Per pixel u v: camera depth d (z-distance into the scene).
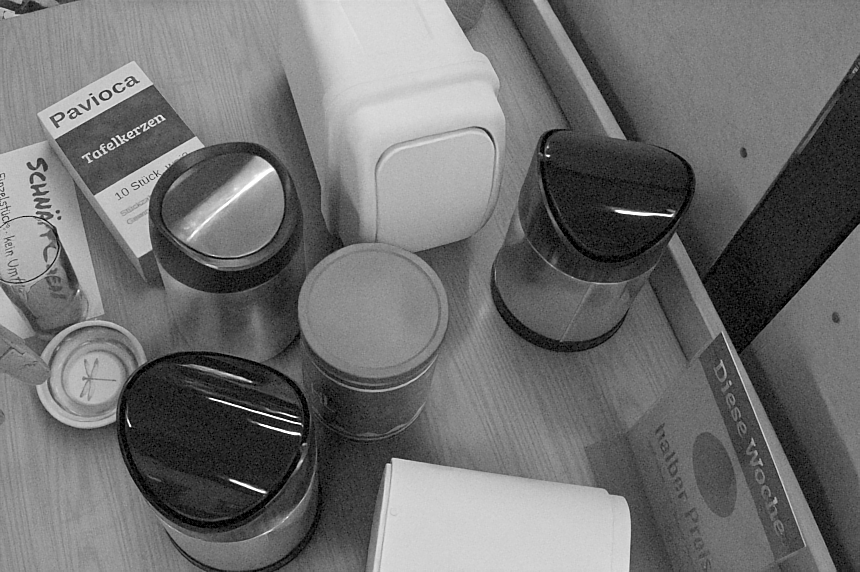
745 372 0.723
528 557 0.549
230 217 0.628
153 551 0.680
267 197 0.640
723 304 0.808
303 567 0.684
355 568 0.687
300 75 0.785
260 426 0.537
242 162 0.650
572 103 0.888
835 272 0.639
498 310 0.796
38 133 0.860
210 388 0.551
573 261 0.663
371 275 0.644
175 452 0.533
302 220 0.661
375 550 0.550
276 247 0.631
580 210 0.645
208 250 0.617
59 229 0.810
